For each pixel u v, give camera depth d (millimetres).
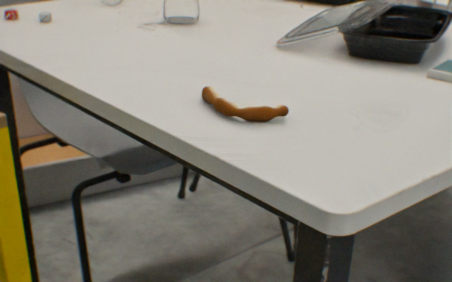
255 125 687
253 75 837
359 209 532
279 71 854
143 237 1731
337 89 795
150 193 1950
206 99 736
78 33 1001
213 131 670
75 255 1648
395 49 879
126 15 1113
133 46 944
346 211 528
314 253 618
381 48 886
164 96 759
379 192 558
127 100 745
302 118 707
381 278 1590
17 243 733
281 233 1765
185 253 1668
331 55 926
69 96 802
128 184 1974
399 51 881
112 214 1835
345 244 618
